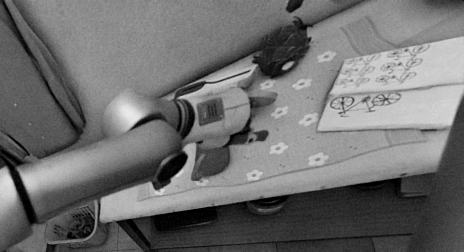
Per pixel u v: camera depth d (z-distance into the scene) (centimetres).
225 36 61.8
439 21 42.9
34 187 20.7
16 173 21.3
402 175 41.6
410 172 40.9
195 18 58.9
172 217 108.9
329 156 46.8
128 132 23.8
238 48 64.2
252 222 93.8
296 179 49.3
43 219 23.3
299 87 54.0
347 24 51.8
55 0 58.8
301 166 49.2
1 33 62.3
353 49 49.7
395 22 46.8
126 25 62.1
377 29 48.3
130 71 73.9
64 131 94.9
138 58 69.8
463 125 16.9
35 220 23.2
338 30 52.4
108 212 79.2
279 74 57.6
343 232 76.8
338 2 30.8
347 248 91.7
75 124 94.1
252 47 63.5
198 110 30.6
